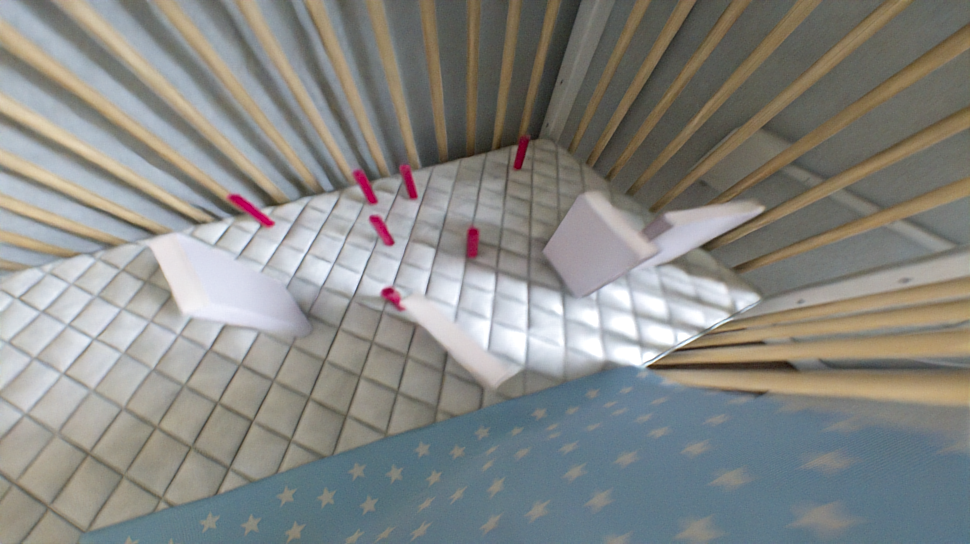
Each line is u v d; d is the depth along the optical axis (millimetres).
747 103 637
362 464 330
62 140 353
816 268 694
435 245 514
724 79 648
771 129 627
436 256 500
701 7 616
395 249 506
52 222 435
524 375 392
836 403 633
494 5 462
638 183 600
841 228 378
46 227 485
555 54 592
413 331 423
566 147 922
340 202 567
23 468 321
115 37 298
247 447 337
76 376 375
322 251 499
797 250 430
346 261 489
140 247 493
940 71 433
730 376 285
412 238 521
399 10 416
